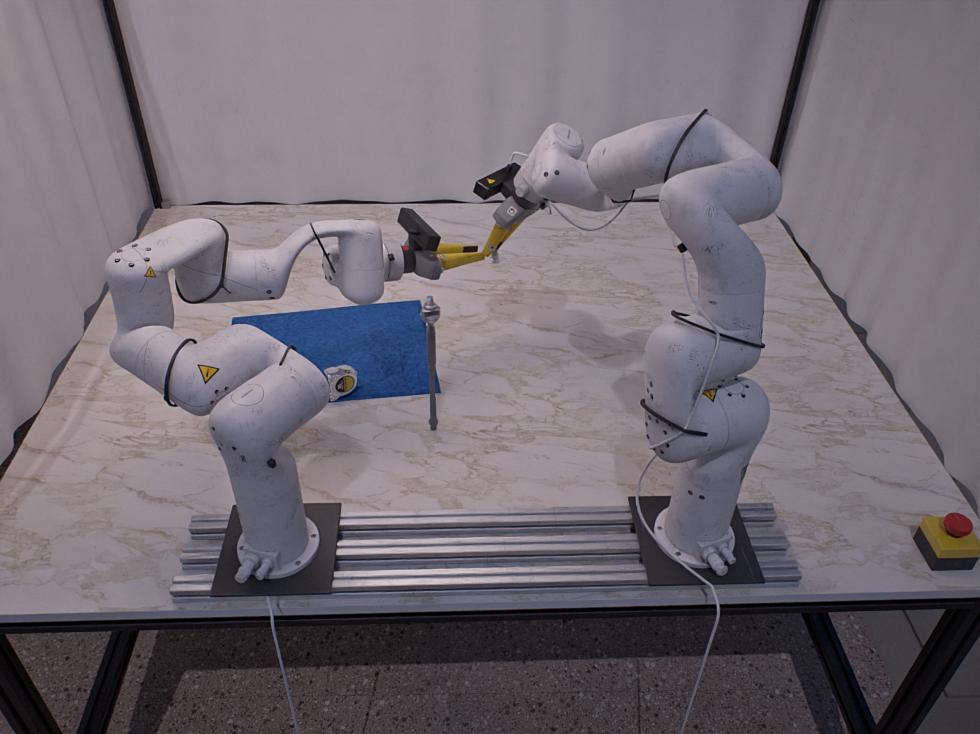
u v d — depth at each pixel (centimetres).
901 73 165.5
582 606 128.5
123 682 203.3
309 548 128.6
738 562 128.9
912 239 162.3
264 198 227.9
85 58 184.9
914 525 140.0
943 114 153.5
